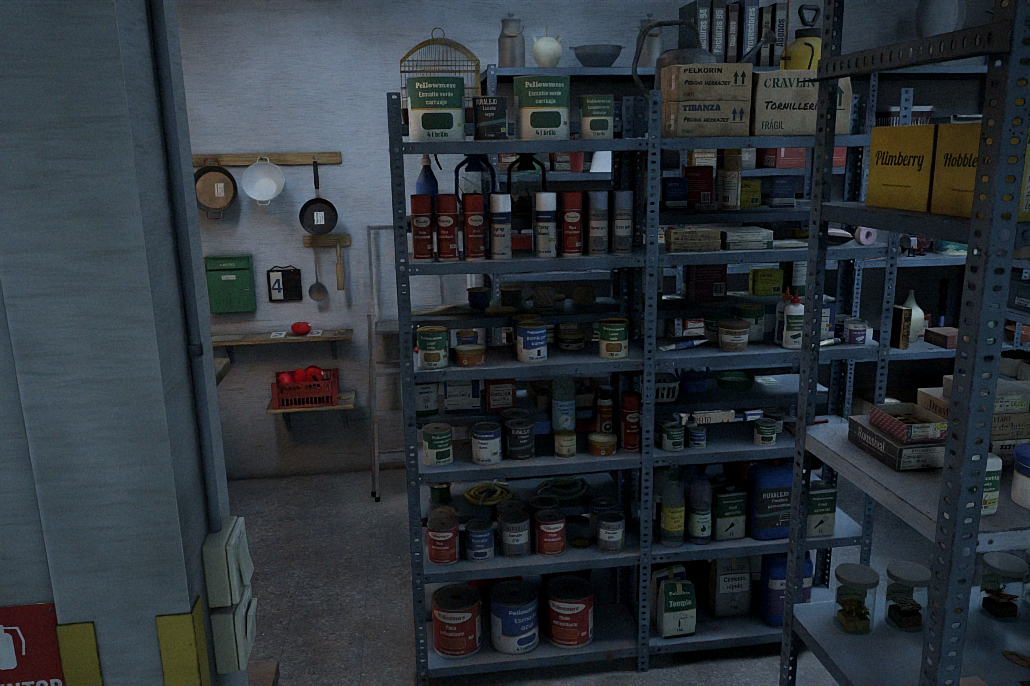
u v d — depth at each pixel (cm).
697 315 295.2
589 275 415.9
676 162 461.5
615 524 279.4
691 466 291.5
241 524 111.3
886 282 269.8
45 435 91.0
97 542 94.6
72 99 83.7
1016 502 131.2
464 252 260.0
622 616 307.9
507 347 283.5
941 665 126.3
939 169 128.5
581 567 278.2
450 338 449.0
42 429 90.8
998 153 108.3
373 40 423.9
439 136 242.4
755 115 253.8
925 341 476.3
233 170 428.7
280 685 287.3
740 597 305.4
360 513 422.0
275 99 423.7
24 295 87.3
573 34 437.5
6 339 97.6
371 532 400.9
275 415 461.9
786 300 277.6
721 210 299.7
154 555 95.9
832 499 288.5
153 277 90.5
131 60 86.6
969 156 122.1
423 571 269.9
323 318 453.2
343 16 419.2
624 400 273.9
